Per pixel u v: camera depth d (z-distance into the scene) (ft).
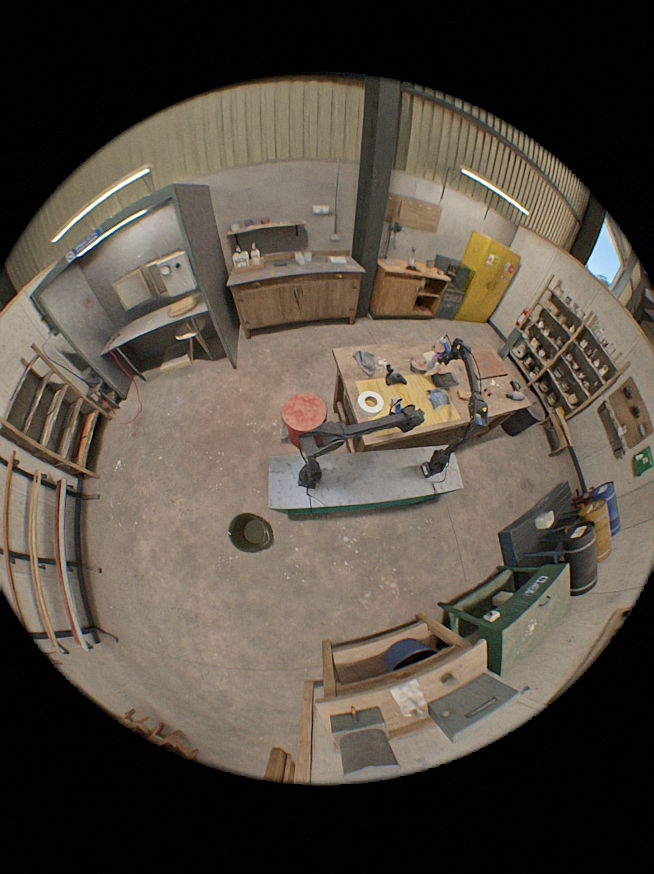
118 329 6.251
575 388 5.599
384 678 1.852
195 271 4.113
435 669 1.577
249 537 5.177
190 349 8.304
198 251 3.982
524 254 5.565
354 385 4.367
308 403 5.319
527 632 1.405
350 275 7.030
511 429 6.494
